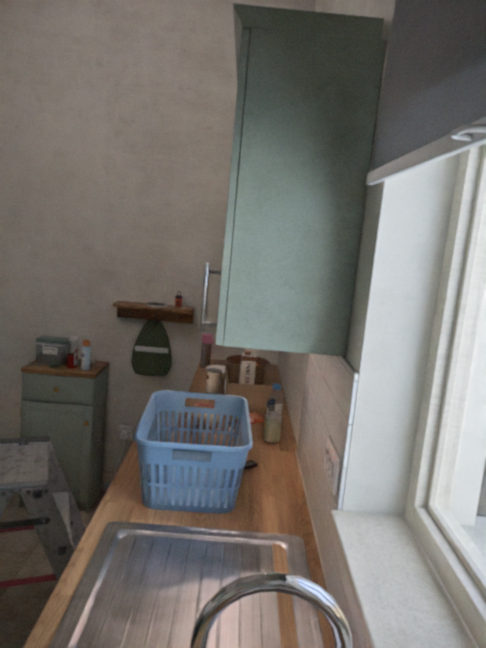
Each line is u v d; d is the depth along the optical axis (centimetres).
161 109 300.0
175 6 291.4
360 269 122.3
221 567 125.7
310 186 122.2
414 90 86.7
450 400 108.3
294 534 142.0
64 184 306.4
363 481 118.0
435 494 111.6
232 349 322.8
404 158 85.7
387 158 99.7
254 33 116.8
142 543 132.5
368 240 117.0
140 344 316.9
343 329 127.7
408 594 92.6
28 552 268.5
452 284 105.8
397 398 114.9
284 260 124.9
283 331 127.7
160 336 316.3
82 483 303.0
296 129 120.1
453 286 105.9
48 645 98.9
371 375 114.1
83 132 301.8
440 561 98.2
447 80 72.1
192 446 141.9
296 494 163.8
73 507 228.8
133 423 330.2
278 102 119.2
